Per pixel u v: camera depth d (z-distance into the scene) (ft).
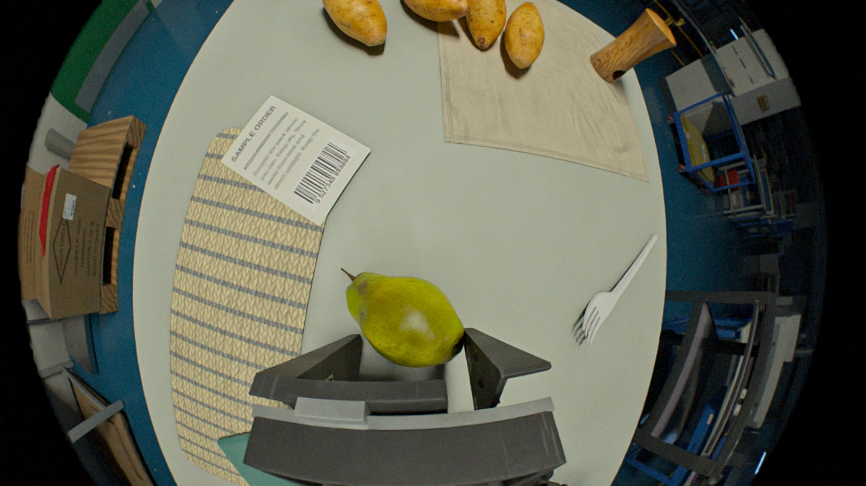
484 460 0.185
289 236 0.637
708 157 5.334
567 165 0.868
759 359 0.927
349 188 0.692
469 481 0.170
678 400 2.012
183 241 0.558
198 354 0.545
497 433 0.206
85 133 1.706
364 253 0.690
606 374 0.867
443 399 0.231
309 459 0.186
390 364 0.685
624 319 0.902
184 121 0.574
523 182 0.814
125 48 2.171
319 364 0.335
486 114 0.800
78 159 1.679
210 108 0.599
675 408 1.997
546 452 0.181
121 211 2.421
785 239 10.191
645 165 1.011
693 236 5.662
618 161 0.948
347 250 0.681
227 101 0.615
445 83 0.776
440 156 0.755
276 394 0.244
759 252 11.785
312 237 0.651
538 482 0.498
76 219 1.328
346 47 0.712
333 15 0.607
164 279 0.543
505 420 0.216
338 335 0.660
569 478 0.812
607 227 0.898
